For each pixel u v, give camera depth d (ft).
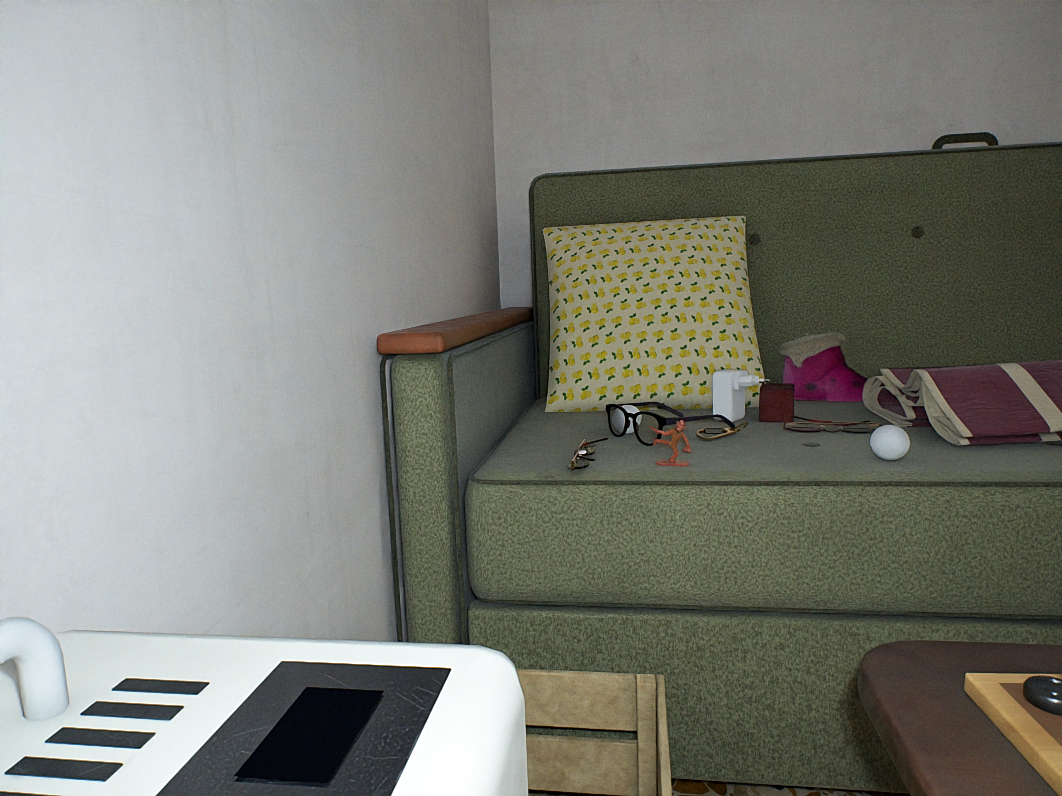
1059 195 4.408
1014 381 3.212
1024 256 4.484
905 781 1.198
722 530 2.789
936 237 4.543
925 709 1.306
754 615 2.857
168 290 1.684
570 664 2.979
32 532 1.297
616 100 5.422
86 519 1.424
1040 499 2.612
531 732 3.049
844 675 2.817
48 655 0.849
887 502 2.689
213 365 1.857
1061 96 4.990
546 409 4.311
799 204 4.633
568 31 5.402
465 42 4.702
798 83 5.222
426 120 3.793
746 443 3.296
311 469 2.402
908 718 1.282
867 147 5.215
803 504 2.732
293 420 2.282
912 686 1.380
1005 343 4.572
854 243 4.618
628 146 5.457
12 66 1.271
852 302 4.671
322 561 2.473
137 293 1.579
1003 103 5.048
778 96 5.254
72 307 1.397
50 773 0.750
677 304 4.254
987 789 1.100
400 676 0.910
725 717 2.913
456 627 3.042
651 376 4.189
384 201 3.140
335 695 0.868
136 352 1.573
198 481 1.787
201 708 0.862
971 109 5.082
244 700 0.870
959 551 2.670
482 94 5.203
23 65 1.294
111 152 1.508
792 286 4.711
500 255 5.717
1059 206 4.416
